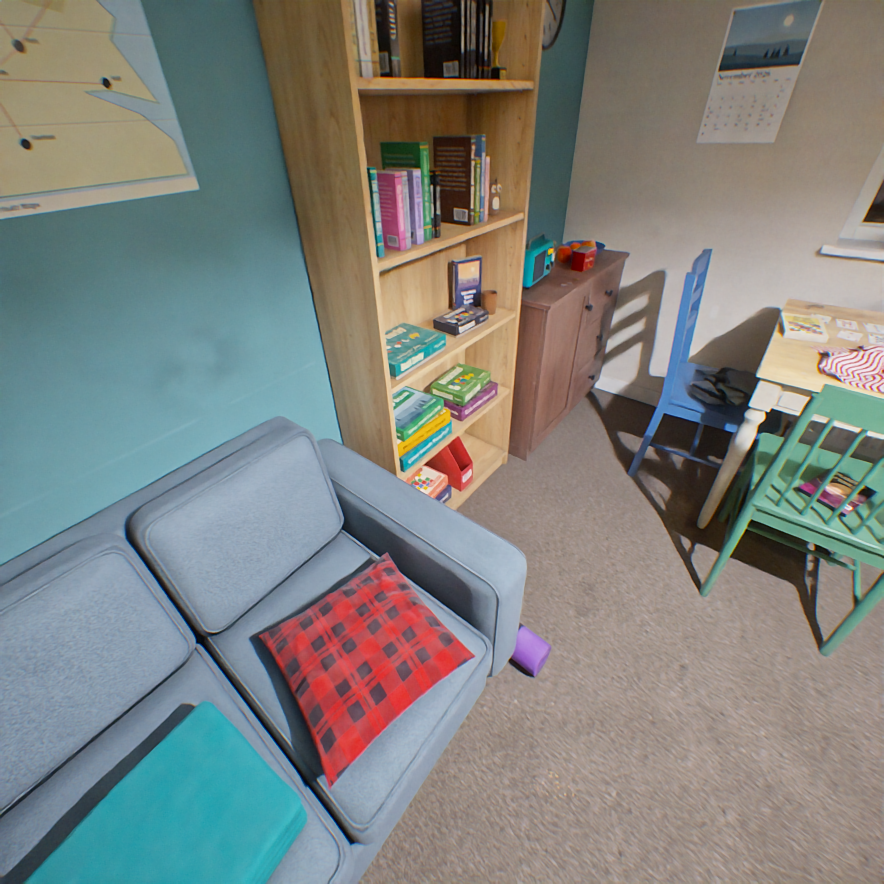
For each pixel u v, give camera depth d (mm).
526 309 1813
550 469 2189
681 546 1779
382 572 1114
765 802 1125
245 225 1076
